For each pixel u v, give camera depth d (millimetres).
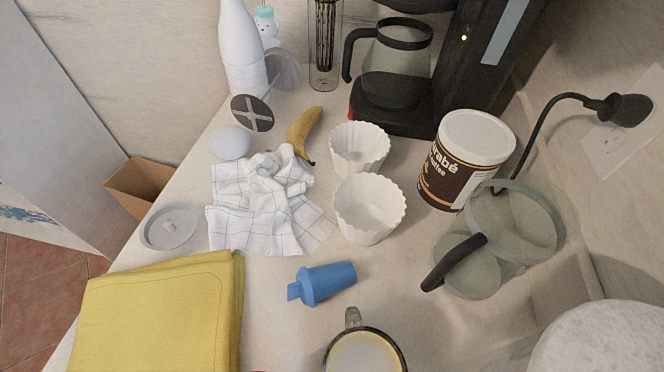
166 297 357
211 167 505
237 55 510
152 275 371
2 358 1065
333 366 262
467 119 417
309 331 359
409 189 505
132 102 1020
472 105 493
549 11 497
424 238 446
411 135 570
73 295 1227
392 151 562
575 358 131
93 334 328
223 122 597
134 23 774
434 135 559
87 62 912
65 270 1294
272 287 391
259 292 387
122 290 358
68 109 980
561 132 418
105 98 1030
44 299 1210
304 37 720
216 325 338
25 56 821
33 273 1277
